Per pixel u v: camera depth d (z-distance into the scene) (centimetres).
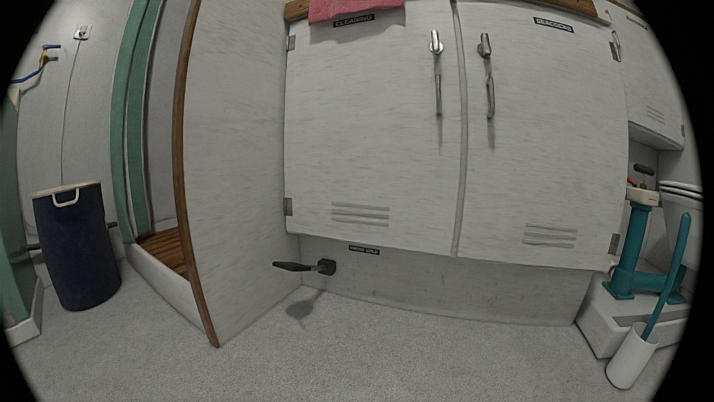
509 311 48.5
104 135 61.8
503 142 36.7
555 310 42.2
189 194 35.8
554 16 22.6
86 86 45.6
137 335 38.3
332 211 55.3
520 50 29.8
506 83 33.4
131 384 24.5
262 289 57.1
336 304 64.3
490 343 43.3
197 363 36.5
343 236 55.6
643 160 40.8
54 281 30.0
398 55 40.9
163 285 52.9
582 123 27.4
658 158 33.7
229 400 29.7
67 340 23.8
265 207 55.9
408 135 44.4
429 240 47.1
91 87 48.2
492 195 39.9
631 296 27.6
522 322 47.1
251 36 40.5
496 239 41.0
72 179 50.1
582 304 39.2
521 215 37.8
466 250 44.2
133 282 61.0
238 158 45.8
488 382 32.4
